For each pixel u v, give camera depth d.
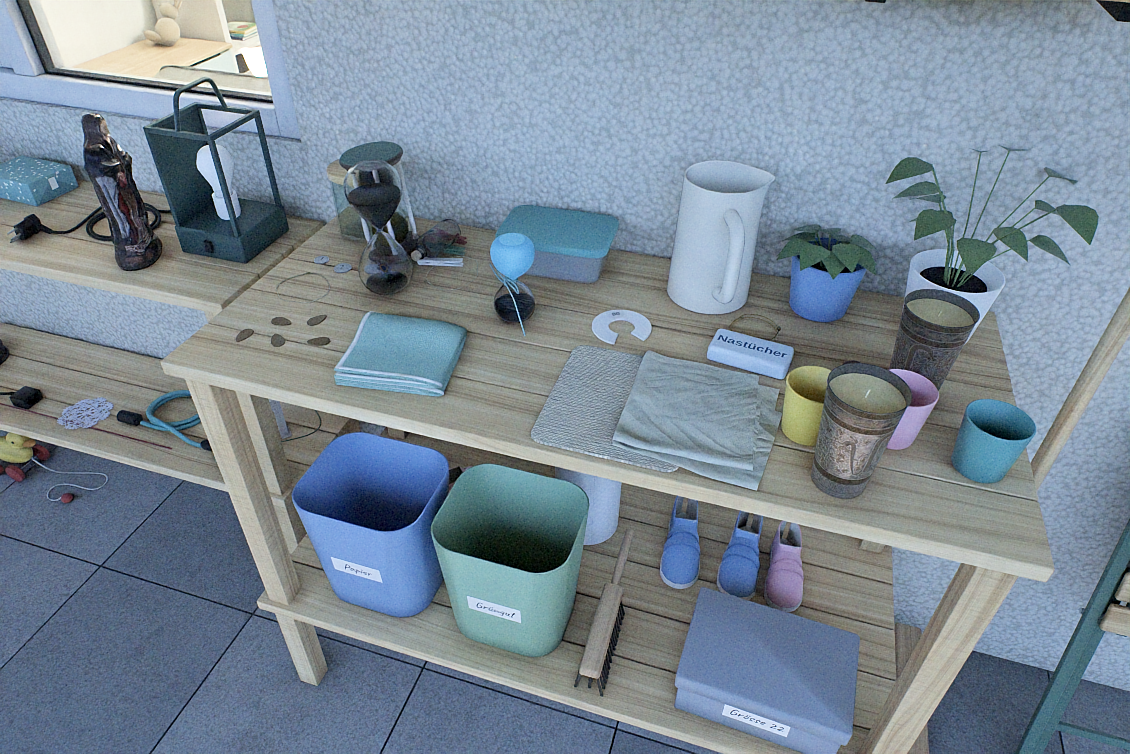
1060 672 1.273
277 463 1.434
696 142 1.110
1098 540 1.309
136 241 1.240
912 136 1.016
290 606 1.323
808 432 0.866
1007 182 1.013
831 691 1.105
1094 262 1.040
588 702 1.192
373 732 1.421
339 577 1.271
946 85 0.967
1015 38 0.915
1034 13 0.895
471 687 1.492
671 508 1.507
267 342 1.035
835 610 1.327
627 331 1.063
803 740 1.112
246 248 1.265
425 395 0.950
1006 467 0.819
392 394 0.951
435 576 1.312
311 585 1.358
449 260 1.194
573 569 1.175
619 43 1.060
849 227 1.116
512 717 1.446
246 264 1.275
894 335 1.061
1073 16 0.885
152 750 1.394
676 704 1.178
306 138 1.317
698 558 1.373
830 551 1.428
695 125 1.096
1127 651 1.438
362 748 1.397
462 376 0.981
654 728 1.171
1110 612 1.194
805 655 1.150
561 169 1.203
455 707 1.460
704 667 1.133
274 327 1.062
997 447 0.798
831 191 1.092
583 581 1.370
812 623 1.193
